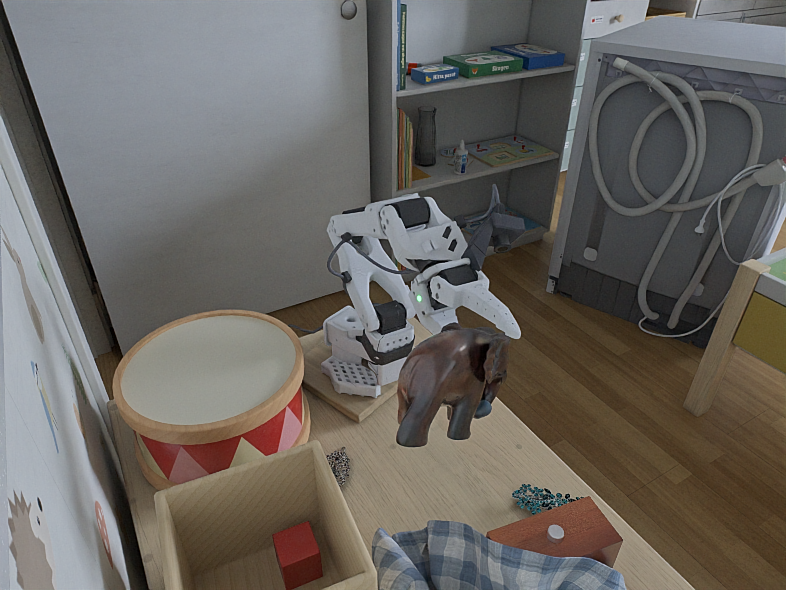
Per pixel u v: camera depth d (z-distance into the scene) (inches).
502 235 21.25
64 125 55.27
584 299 80.61
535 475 24.88
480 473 24.96
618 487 55.40
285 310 79.64
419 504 23.64
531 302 81.56
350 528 17.11
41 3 49.86
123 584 19.59
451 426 18.23
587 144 69.86
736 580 47.74
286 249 75.02
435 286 19.39
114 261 64.23
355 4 63.67
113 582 17.71
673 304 72.73
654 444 59.90
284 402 23.13
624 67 61.98
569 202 74.69
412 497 23.92
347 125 70.69
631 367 70.02
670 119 62.78
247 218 69.97
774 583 47.54
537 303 81.36
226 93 61.48
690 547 50.20
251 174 67.44
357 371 28.61
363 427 27.15
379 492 24.12
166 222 65.07
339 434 26.78
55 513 12.97
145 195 62.41
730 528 51.77
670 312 73.47
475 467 25.23
